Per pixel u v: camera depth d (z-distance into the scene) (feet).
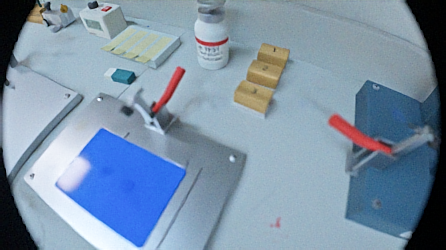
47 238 0.657
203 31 1.010
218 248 0.678
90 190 0.729
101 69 1.226
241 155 0.834
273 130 0.966
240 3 1.154
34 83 1.097
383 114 0.866
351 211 0.700
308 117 1.013
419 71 0.933
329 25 1.023
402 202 0.629
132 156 0.817
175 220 0.687
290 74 1.201
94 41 1.420
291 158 0.881
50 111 0.966
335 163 0.866
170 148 0.851
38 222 0.689
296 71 1.218
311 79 1.179
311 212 0.747
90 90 1.118
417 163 0.717
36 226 0.677
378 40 0.949
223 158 0.826
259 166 0.859
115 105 0.988
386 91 0.955
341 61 1.147
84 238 0.676
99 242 0.632
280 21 1.135
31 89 1.067
